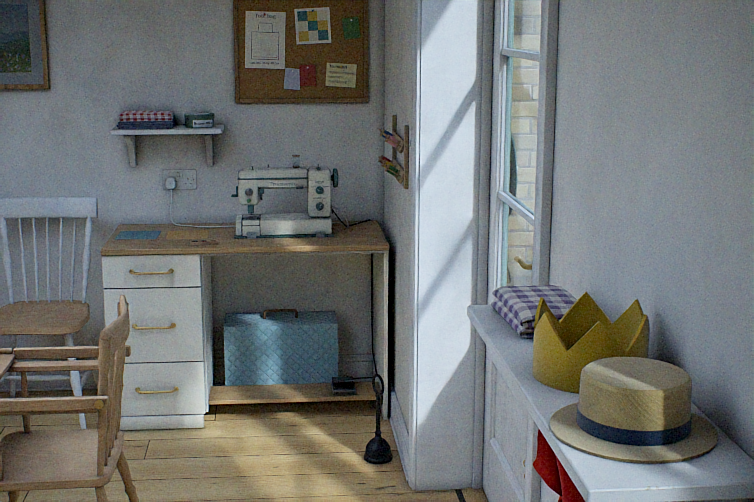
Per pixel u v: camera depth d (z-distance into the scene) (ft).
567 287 5.861
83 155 15.253
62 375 14.769
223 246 13.987
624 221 4.877
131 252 13.830
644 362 3.867
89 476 8.530
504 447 11.577
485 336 4.954
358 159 15.635
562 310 4.892
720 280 3.825
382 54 15.339
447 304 12.135
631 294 4.798
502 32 11.157
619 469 3.483
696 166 4.025
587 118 5.425
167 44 15.030
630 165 4.779
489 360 12.063
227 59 15.152
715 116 3.841
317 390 14.975
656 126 4.442
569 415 3.896
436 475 12.577
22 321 14.193
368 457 13.389
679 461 3.539
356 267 15.982
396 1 13.728
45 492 12.517
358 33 15.203
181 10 14.948
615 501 3.350
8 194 15.272
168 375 14.273
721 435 3.761
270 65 15.192
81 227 15.472
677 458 3.535
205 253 13.932
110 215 15.474
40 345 15.791
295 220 14.529
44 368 9.260
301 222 14.530
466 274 12.080
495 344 4.789
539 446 5.265
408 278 13.002
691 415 3.904
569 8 5.714
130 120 14.639
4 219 14.922
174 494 12.486
